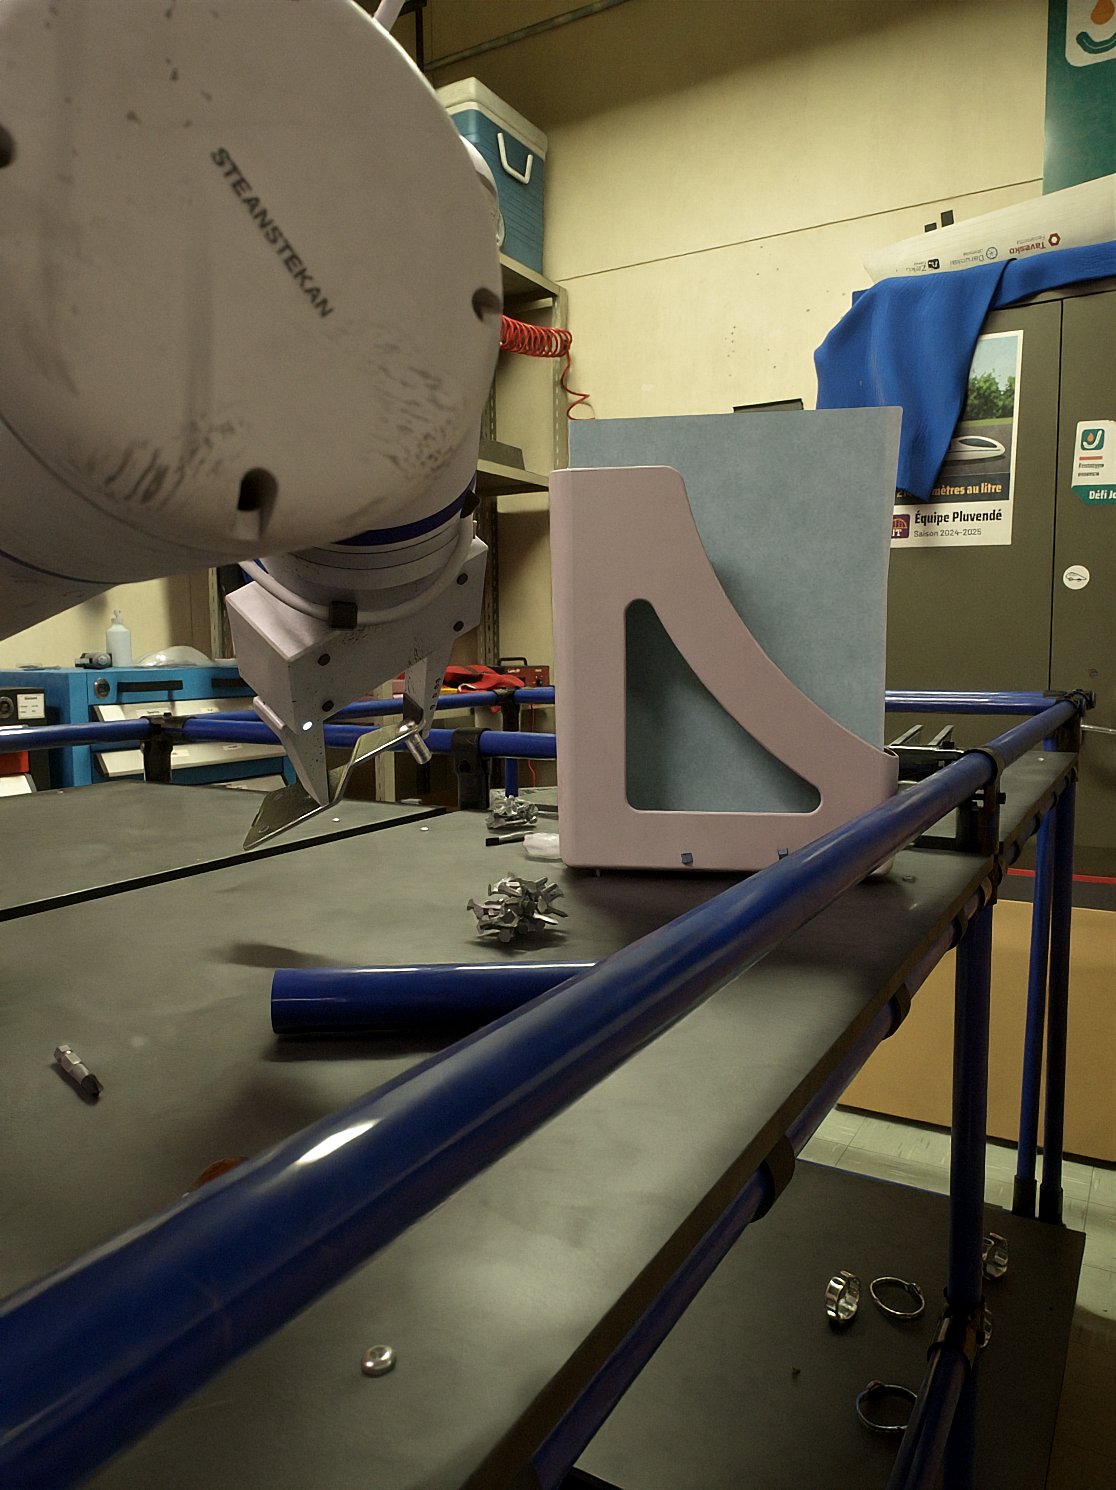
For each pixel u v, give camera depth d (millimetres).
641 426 764
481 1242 300
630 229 3276
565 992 276
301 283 174
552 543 747
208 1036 461
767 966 553
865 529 746
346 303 179
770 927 378
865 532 746
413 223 185
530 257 3271
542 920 606
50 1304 147
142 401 161
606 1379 278
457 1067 229
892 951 577
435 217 188
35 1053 444
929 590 2422
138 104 158
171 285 162
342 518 185
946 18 2773
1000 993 2264
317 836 944
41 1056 440
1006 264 2278
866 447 740
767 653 764
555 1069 248
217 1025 474
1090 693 1782
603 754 750
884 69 2861
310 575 431
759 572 760
